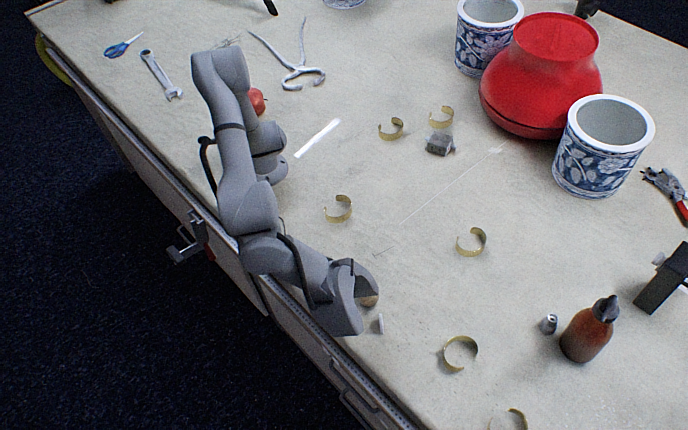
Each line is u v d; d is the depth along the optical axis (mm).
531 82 1087
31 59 2832
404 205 1089
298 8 1562
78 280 1962
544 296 950
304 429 1610
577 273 978
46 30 1525
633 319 918
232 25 1516
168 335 1815
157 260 2008
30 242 2077
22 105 2596
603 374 859
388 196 1105
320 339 970
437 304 946
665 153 1160
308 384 1696
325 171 1154
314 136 1222
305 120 1258
